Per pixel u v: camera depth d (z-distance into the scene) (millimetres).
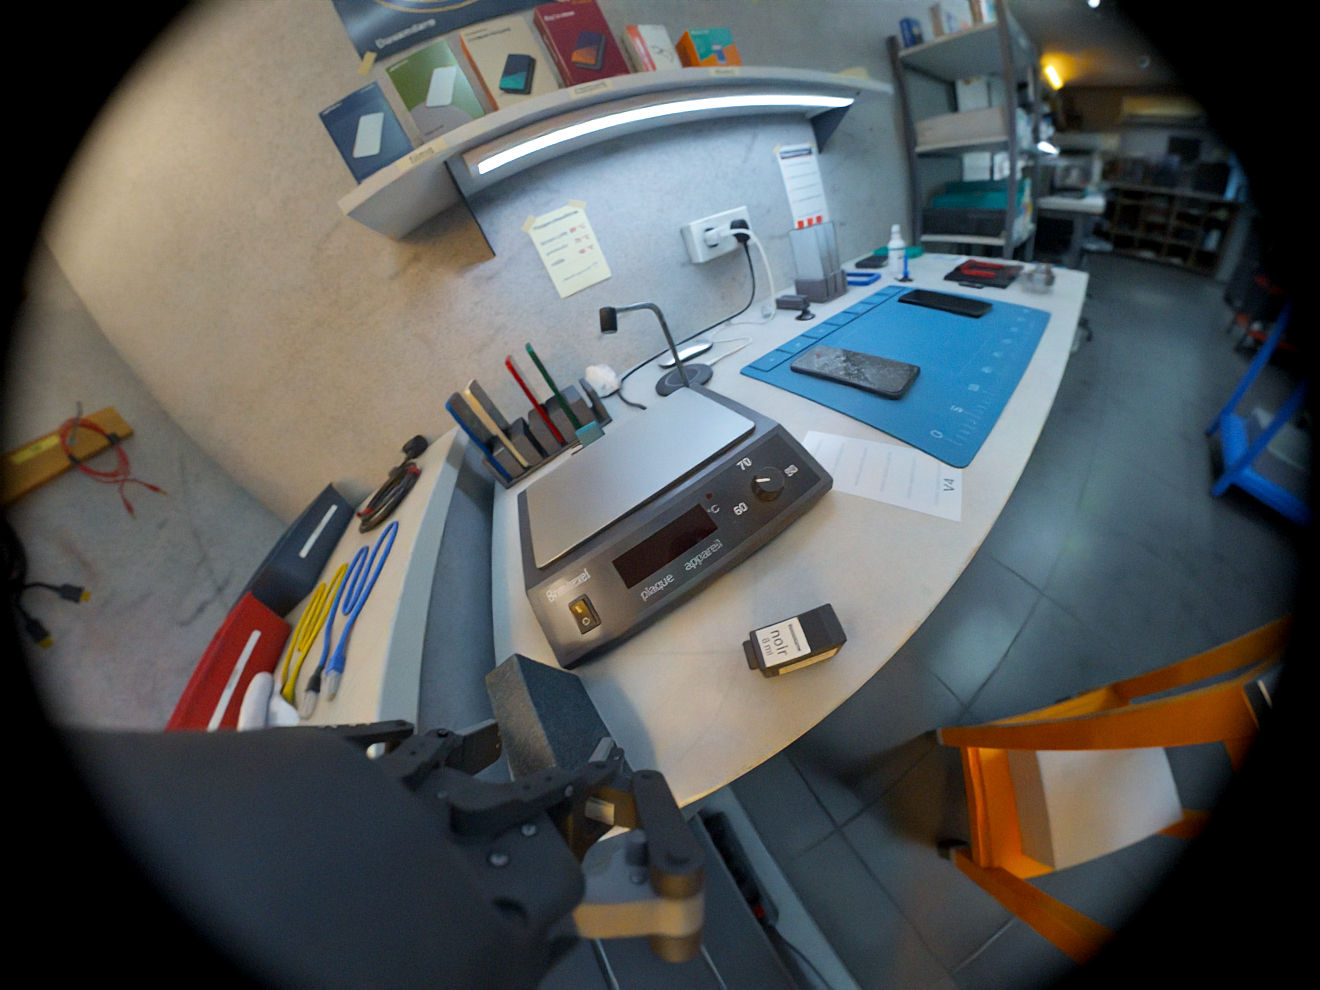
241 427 283
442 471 339
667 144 386
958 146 412
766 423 236
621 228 447
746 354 443
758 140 426
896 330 333
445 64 150
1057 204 404
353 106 136
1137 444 432
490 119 190
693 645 176
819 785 464
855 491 206
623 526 216
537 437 407
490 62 174
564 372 544
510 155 242
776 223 547
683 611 197
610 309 233
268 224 187
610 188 401
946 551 143
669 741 136
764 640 129
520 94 215
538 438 409
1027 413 166
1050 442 695
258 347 257
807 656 116
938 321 310
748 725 129
